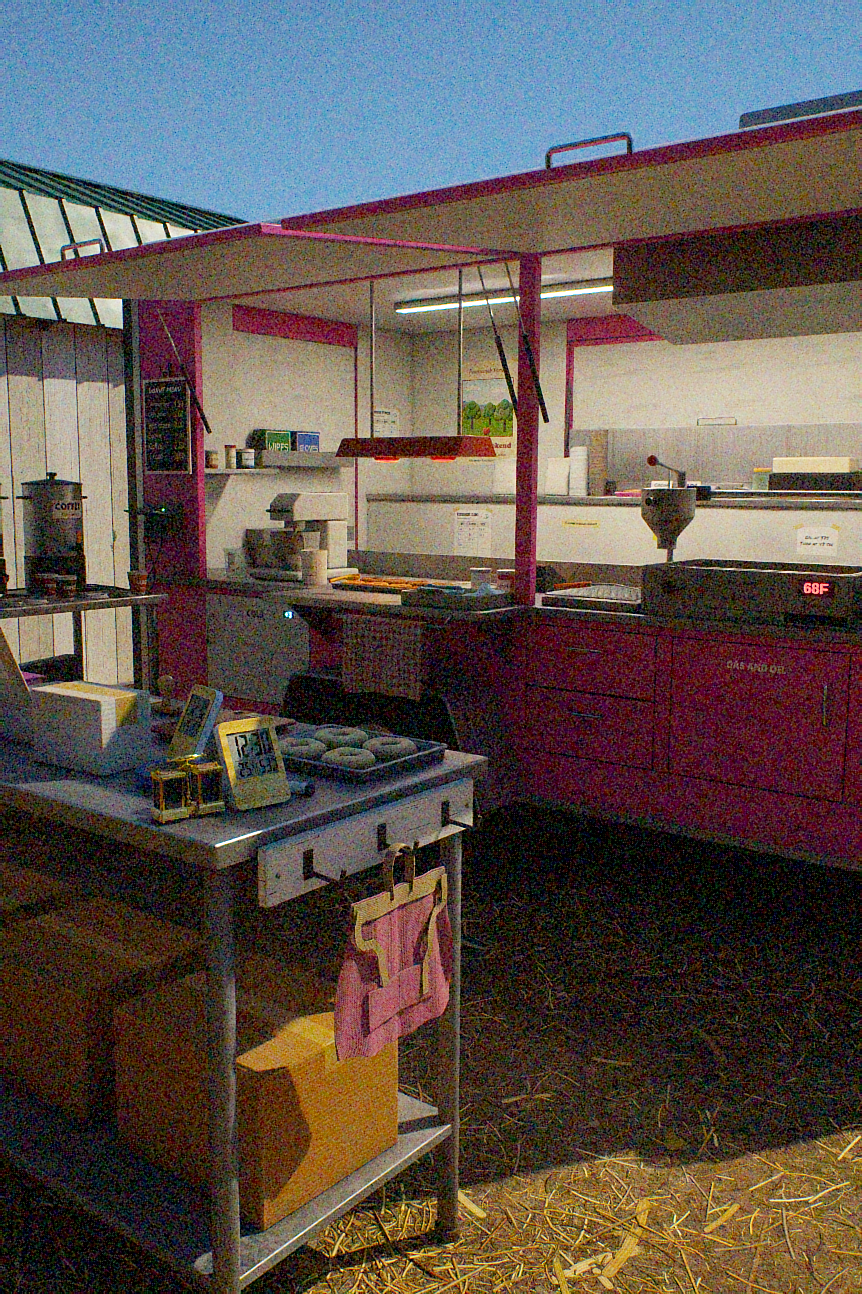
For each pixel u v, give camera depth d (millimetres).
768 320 3525
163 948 2092
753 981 3033
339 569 4639
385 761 1839
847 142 1988
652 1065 2592
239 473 4786
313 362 5514
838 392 4764
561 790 3652
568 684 3592
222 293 4180
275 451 5206
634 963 3142
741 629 3212
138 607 4871
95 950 2081
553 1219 2048
